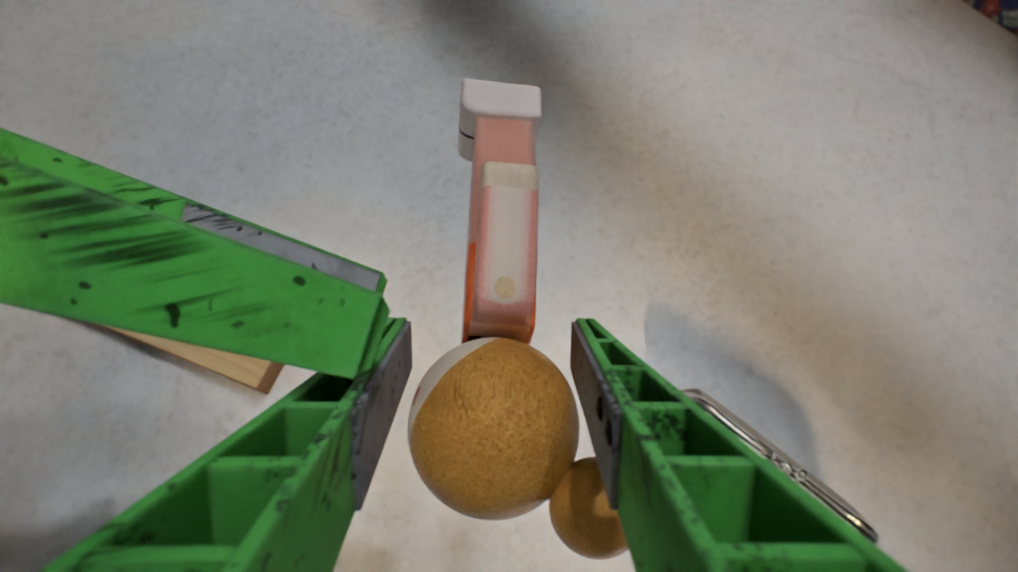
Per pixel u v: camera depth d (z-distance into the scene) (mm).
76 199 71
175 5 494
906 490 327
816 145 412
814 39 447
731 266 382
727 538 68
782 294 373
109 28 488
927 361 353
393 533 332
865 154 408
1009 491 325
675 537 57
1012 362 350
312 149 433
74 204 71
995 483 327
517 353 116
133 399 369
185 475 62
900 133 412
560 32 462
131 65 472
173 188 427
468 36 466
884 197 395
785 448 339
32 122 455
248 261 77
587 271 386
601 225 398
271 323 79
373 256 398
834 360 356
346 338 82
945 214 388
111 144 444
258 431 75
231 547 51
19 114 459
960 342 356
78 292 72
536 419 108
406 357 123
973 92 422
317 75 459
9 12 500
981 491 325
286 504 57
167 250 74
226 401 366
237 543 67
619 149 420
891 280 373
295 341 80
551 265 389
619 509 83
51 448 361
